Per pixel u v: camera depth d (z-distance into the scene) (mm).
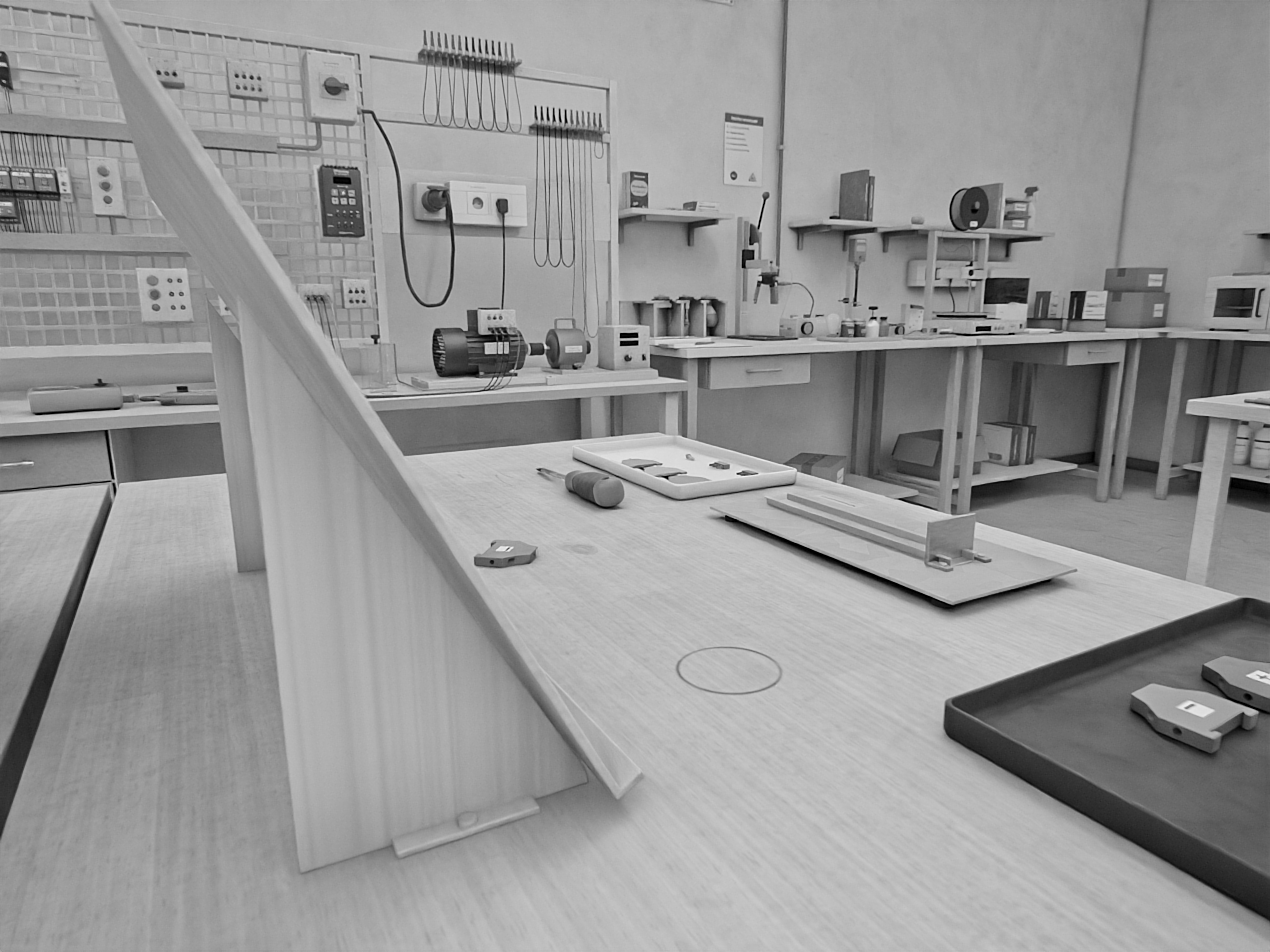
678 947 275
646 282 3499
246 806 351
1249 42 4365
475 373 2645
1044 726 410
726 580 631
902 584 593
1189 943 276
